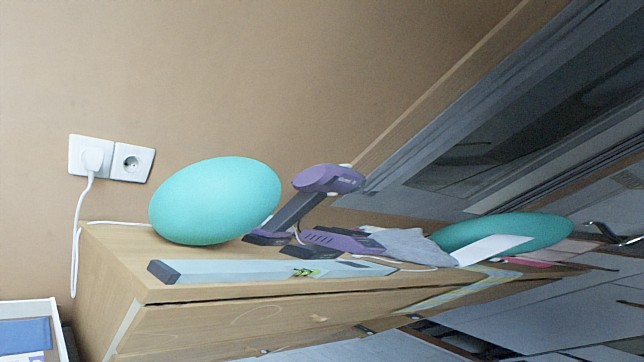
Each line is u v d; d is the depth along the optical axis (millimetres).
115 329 317
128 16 268
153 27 279
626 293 812
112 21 268
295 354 990
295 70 350
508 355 1186
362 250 451
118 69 306
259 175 235
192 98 353
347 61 354
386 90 405
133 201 498
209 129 399
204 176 242
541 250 649
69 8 253
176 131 390
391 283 328
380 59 361
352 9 303
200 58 314
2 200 433
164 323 278
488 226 491
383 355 1058
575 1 346
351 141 482
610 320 840
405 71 384
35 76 295
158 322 270
